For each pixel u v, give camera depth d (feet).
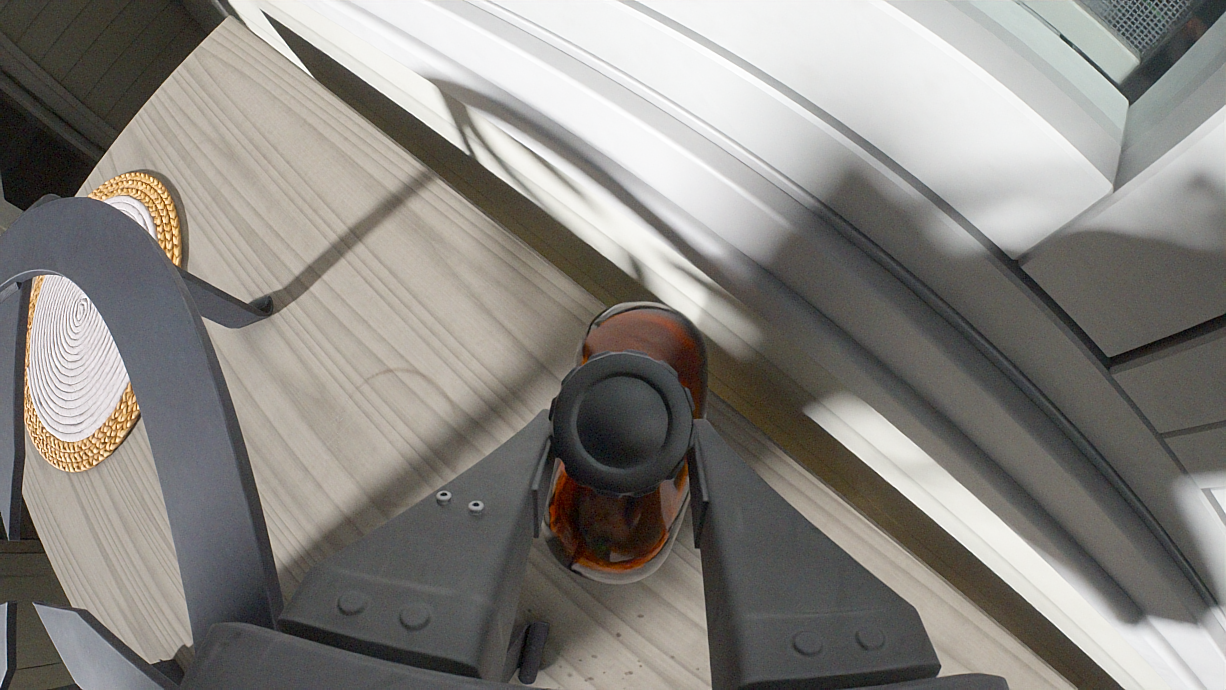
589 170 0.724
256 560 0.333
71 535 1.021
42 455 1.067
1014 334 0.441
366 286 1.166
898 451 0.898
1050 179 0.297
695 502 0.375
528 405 1.084
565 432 0.375
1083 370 0.389
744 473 0.373
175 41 4.088
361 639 0.209
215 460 0.354
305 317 1.155
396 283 1.164
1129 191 0.245
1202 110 0.171
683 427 0.373
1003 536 0.813
